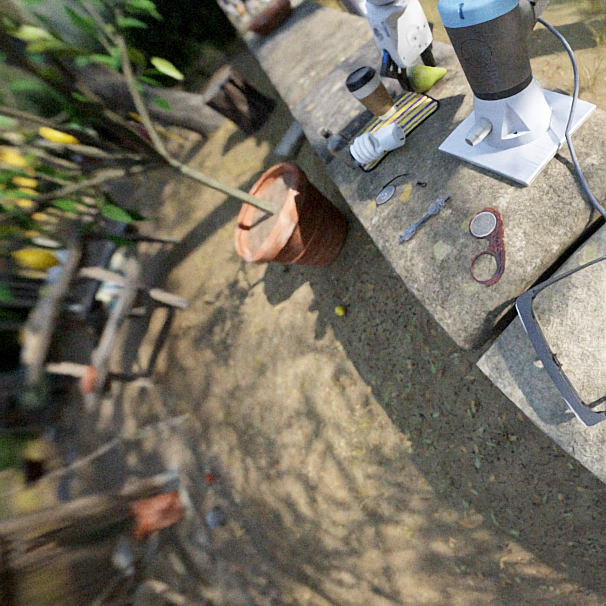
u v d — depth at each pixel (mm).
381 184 348
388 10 187
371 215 341
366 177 351
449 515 944
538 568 915
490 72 215
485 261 329
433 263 329
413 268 329
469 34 164
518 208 337
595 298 322
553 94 351
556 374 276
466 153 337
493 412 1001
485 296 323
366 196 346
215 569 793
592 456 301
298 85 412
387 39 221
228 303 1067
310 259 923
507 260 329
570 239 345
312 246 878
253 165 1194
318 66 419
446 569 899
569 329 319
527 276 335
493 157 335
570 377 312
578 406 272
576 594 893
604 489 962
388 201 343
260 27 454
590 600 889
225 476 913
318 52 433
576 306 322
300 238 786
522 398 310
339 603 830
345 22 458
